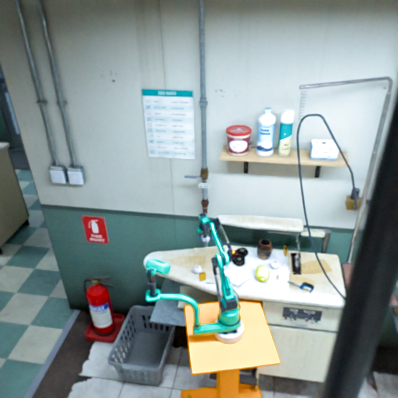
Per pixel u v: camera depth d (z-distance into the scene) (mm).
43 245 3882
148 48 1964
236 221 2288
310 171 2175
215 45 1904
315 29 1795
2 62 2133
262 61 1907
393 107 141
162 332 2920
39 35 2020
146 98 2101
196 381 2611
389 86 1792
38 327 3017
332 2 1727
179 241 2601
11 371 2698
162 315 2312
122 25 1926
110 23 1930
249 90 1993
